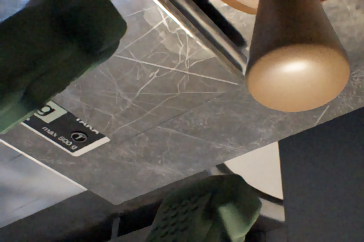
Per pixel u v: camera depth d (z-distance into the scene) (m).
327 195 0.490
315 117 0.469
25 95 0.121
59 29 0.136
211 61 0.368
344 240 0.456
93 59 0.140
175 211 0.160
